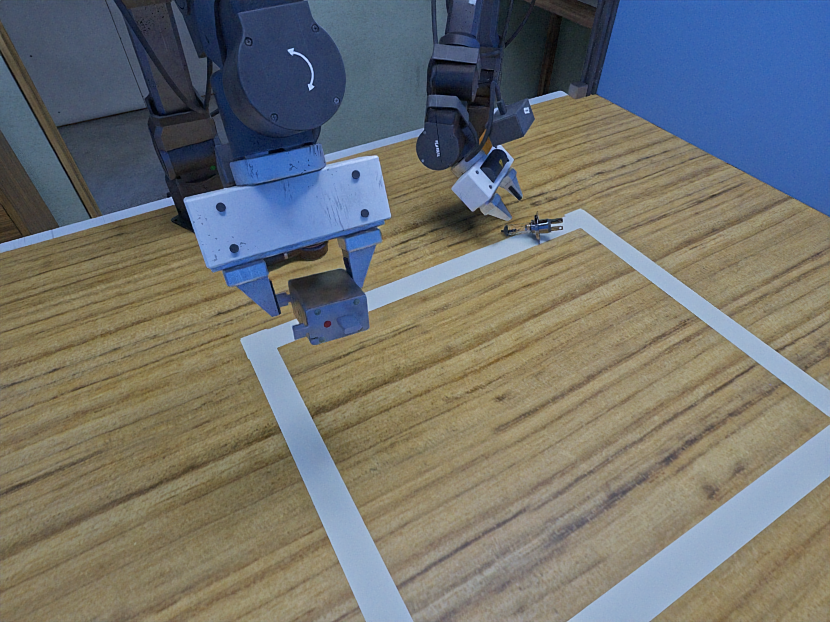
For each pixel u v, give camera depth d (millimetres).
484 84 889
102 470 535
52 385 610
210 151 734
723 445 554
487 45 856
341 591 456
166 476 531
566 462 541
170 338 661
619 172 933
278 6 263
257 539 487
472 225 824
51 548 482
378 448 552
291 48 270
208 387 608
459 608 446
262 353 643
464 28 685
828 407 586
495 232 812
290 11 266
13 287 727
